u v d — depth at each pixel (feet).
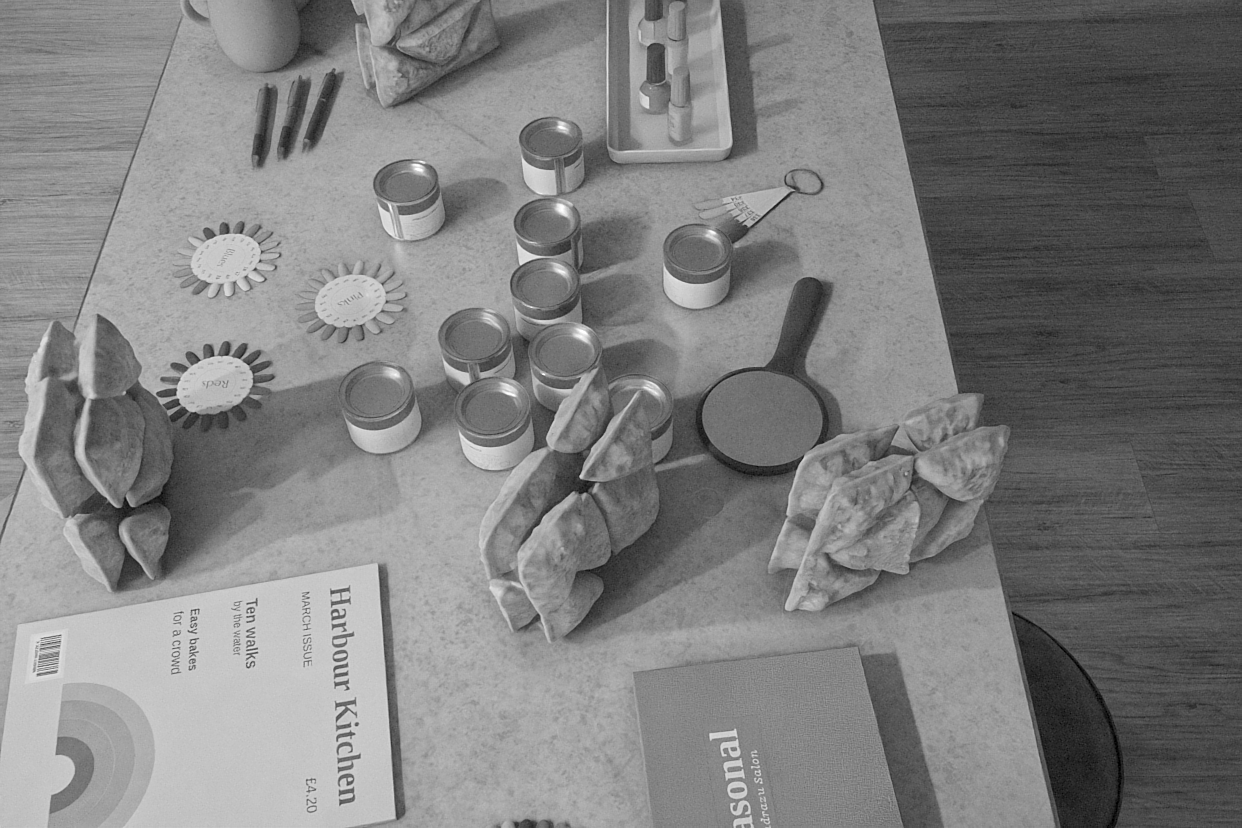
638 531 3.218
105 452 2.941
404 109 4.444
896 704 3.019
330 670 3.091
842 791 2.815
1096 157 7.969
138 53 8.887
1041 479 6.472
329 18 4.788
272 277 3.951
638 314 3.816
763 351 3.713
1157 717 5.666
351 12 4.808
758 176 4.183
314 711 3.026
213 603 3.216
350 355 3.744
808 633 3.140
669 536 3.326
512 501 2.821
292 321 3.834
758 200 4.099
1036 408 6.755
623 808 2.879
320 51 4.663
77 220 7.848
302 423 3.590
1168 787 5.469
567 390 3.496
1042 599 6.045
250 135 4.377
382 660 3.104
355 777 2.922
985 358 6.978
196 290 3.913
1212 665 5.815
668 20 4.336
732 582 3.235
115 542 3.188
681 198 4.127
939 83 8.464
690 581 3.240
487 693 3.063
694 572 3.256
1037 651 4.265
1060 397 6.796
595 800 2.893
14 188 8.044
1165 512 6.331
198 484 3.468
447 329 3.577
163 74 4.602
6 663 3.148
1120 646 5.884
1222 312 7.141
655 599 3.210
